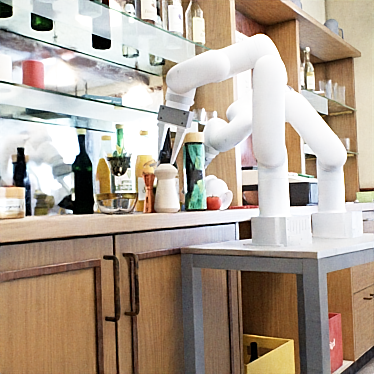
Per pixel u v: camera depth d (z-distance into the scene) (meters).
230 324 1.704
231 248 1.369
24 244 1.069
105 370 1.240
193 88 1.458
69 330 1.155
